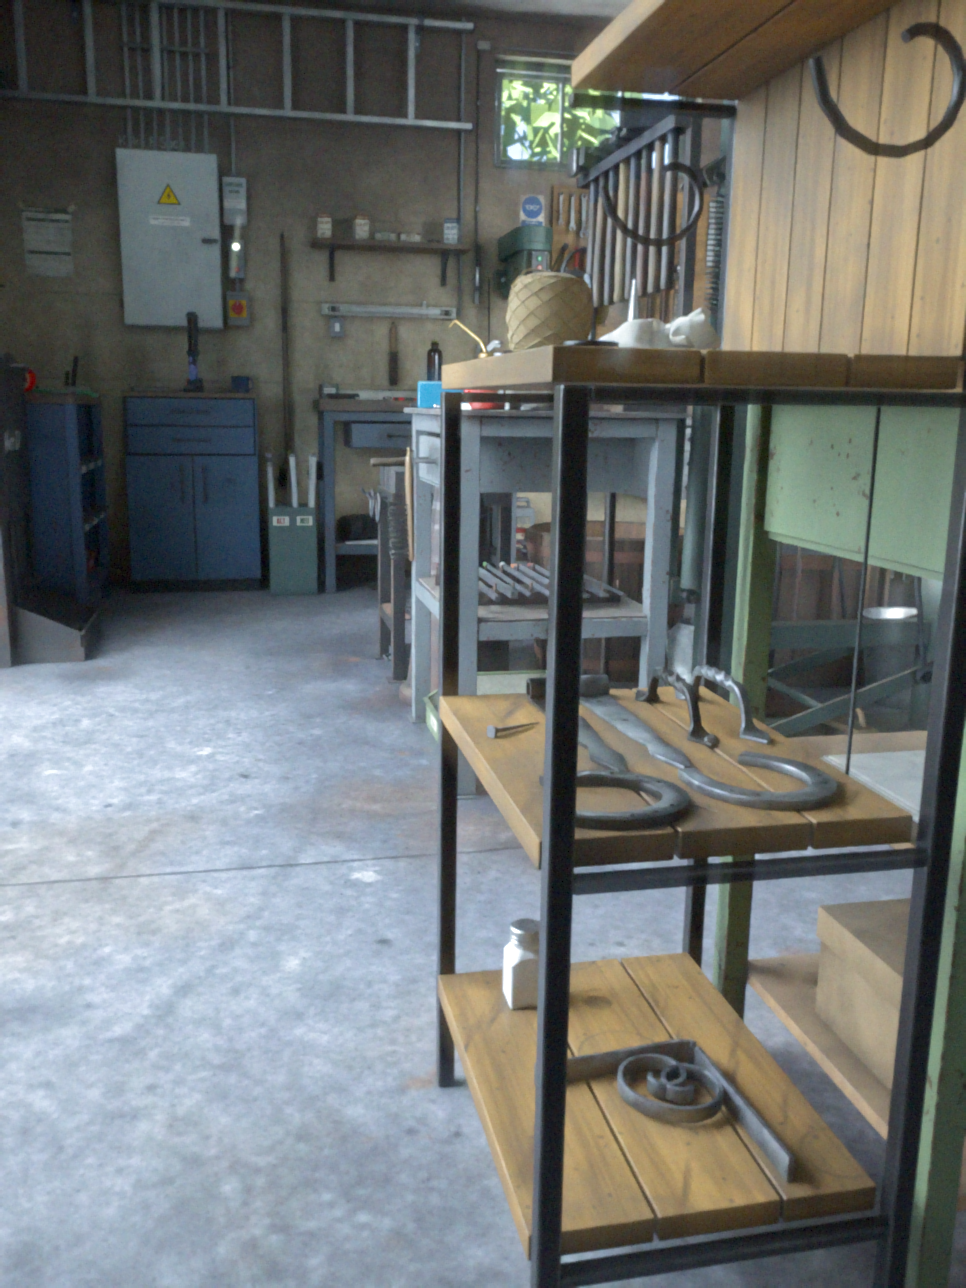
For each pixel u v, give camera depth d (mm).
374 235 5159
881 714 3138
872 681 3302
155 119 4929
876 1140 1326
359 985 1661
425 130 5203
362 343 5340
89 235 4993
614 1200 991
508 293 5276
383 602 3772
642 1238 972
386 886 2004
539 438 2432
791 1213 1001
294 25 4995
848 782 1022
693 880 884
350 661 3759
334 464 5429
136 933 1813
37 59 4810
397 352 5317
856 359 846
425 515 2934
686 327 894
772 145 1157
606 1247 966
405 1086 1416
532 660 3815
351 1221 1181
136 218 4848
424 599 2822
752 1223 994
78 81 4860
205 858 2115
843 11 954
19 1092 1393
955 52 798
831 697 3380
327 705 3204
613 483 2489
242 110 4914
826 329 1061
